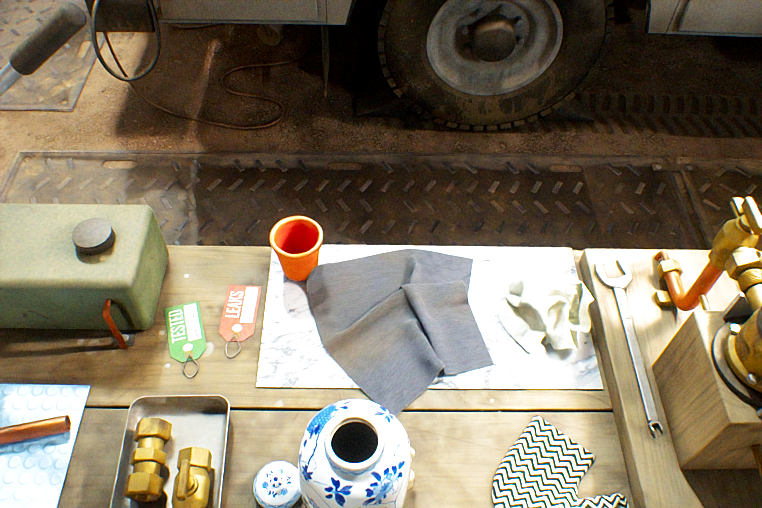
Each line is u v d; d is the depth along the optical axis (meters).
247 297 1.016
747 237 0.788
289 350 0.961
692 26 2.114
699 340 0.786
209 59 2.767
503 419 0.906
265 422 0.895
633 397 0.890
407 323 0.983
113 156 2.396
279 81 2.689
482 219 2.256
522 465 0.861
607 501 0.827
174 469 0.847
